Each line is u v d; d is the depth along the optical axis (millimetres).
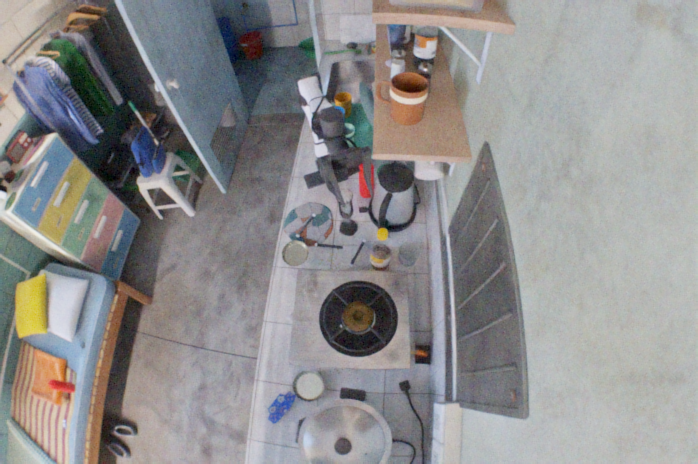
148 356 1604
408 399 799
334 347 828
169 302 1808
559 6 242
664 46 119
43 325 1105
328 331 842
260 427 776
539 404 265
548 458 213
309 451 615
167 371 1557
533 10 299
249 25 3171
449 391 617
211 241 2046
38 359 1104
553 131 294
